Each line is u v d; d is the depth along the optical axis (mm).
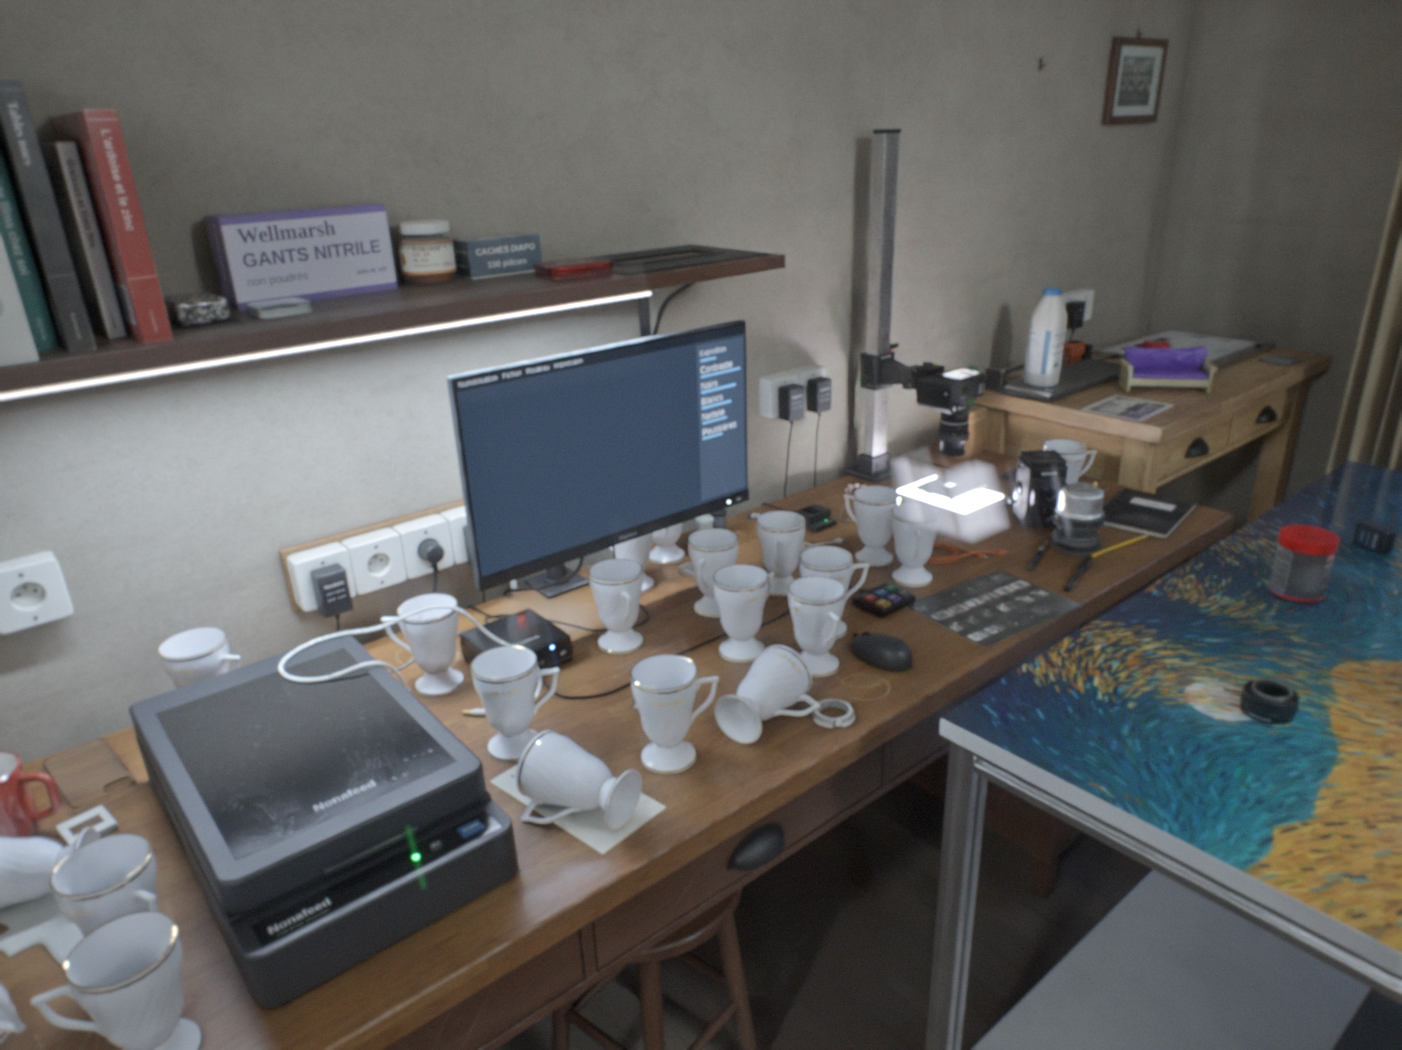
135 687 1388
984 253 2399
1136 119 2638
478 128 1482
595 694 1395
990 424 2482
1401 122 2427
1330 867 923
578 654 1511
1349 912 871
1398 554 1558
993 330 2517
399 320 1225
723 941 1512
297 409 1425
